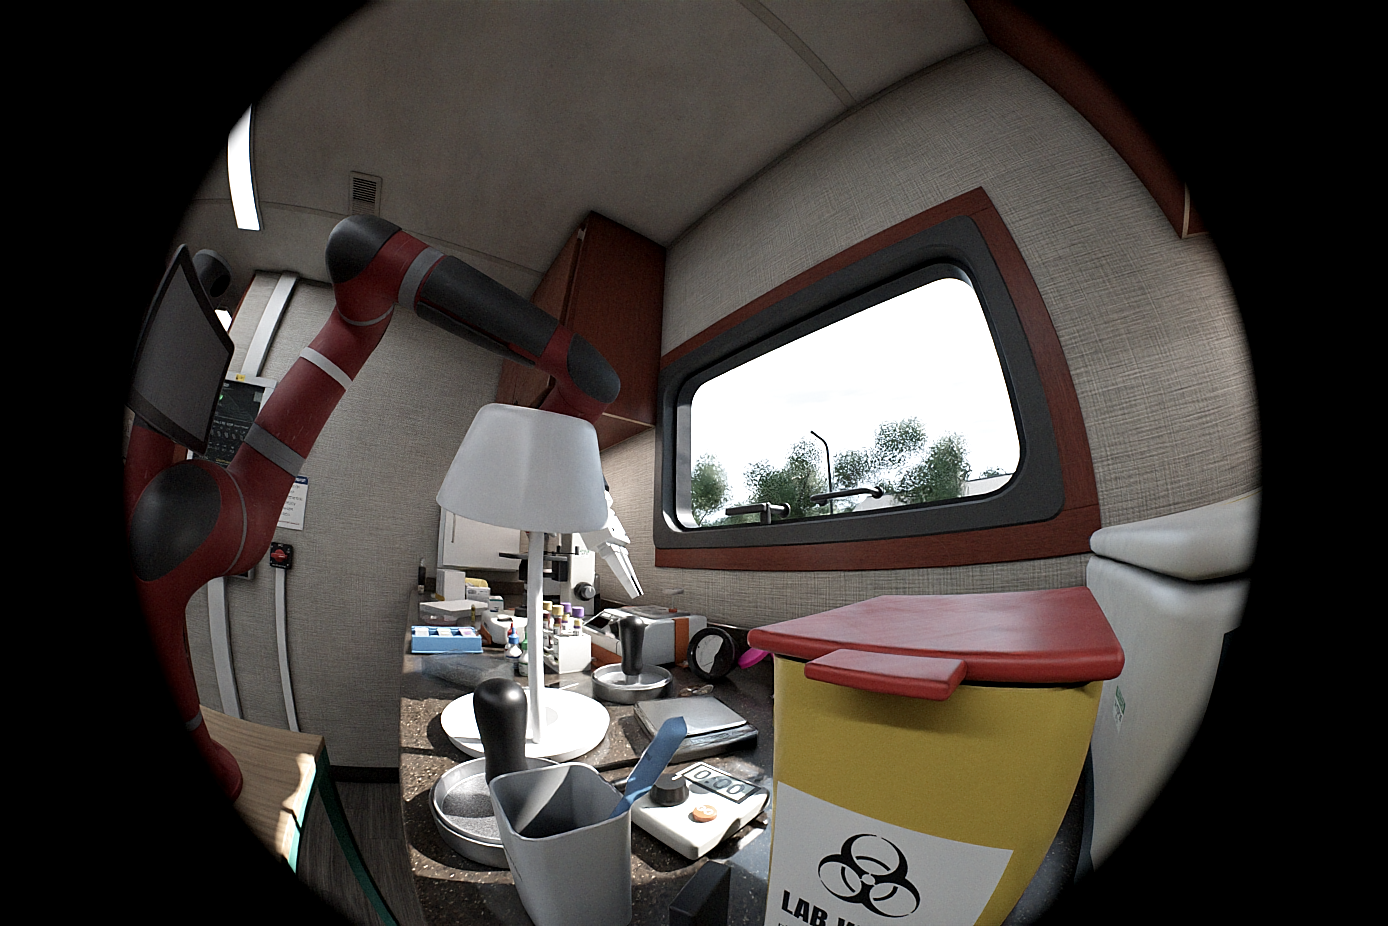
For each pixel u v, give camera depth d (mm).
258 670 685
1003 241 403
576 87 609
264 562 820
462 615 886
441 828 133
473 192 886
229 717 187
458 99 558
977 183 430
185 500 132
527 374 1103
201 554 149
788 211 790
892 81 535
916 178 526
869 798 65
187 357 146
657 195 998
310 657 871
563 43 479
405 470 1296
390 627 1134
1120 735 75
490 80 533
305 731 747
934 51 407
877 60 487
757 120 726
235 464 264
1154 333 227
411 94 487
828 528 612
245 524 230
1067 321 338
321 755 273
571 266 982
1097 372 305
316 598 951
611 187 956
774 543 696
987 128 390
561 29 439
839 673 65
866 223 617
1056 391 351
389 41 296
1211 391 153
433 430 1399
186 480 138
